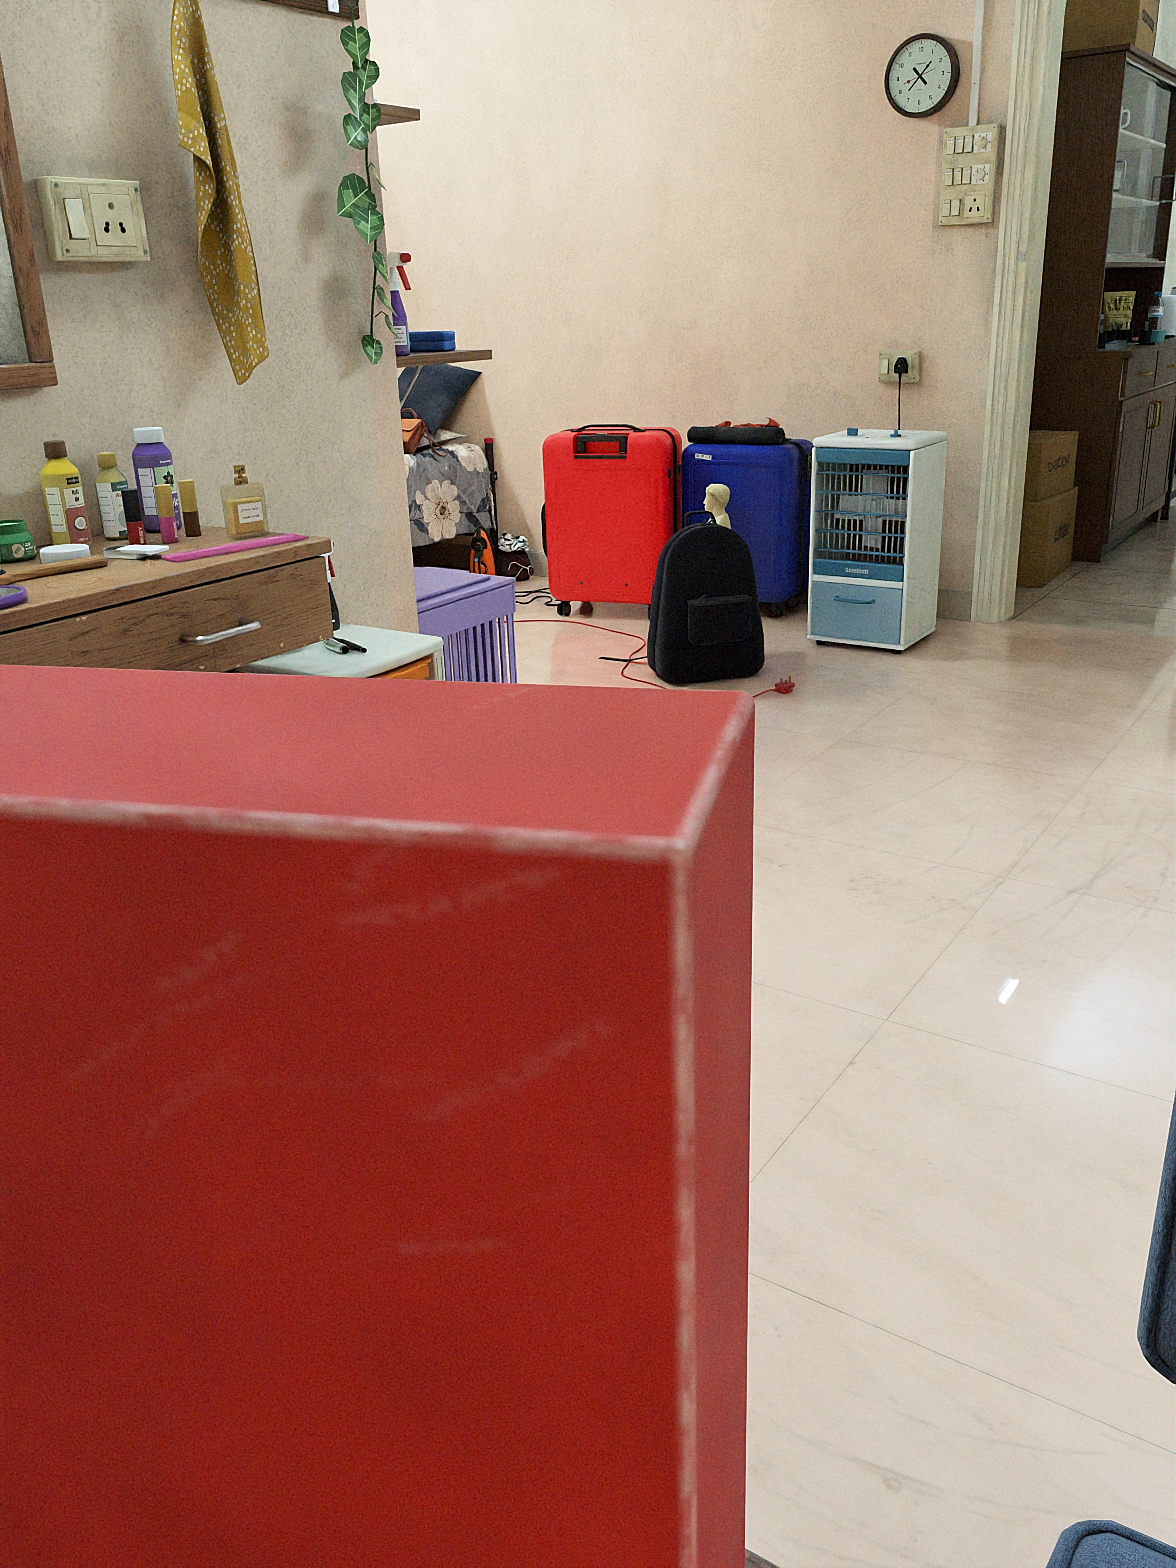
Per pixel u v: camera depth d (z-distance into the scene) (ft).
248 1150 0.572
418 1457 0.616
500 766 0.553
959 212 12.982
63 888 0.544
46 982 0.565
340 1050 0.538
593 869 0.478
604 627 14.681
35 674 0.726
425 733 0.600
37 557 5.261
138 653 4.768
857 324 14.027
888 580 12.877
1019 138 12.526
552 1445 0.591
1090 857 8.337
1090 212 15.829
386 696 0.660
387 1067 0.536
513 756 0.565
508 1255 0.556
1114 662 12.585
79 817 0.529
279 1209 0.580
